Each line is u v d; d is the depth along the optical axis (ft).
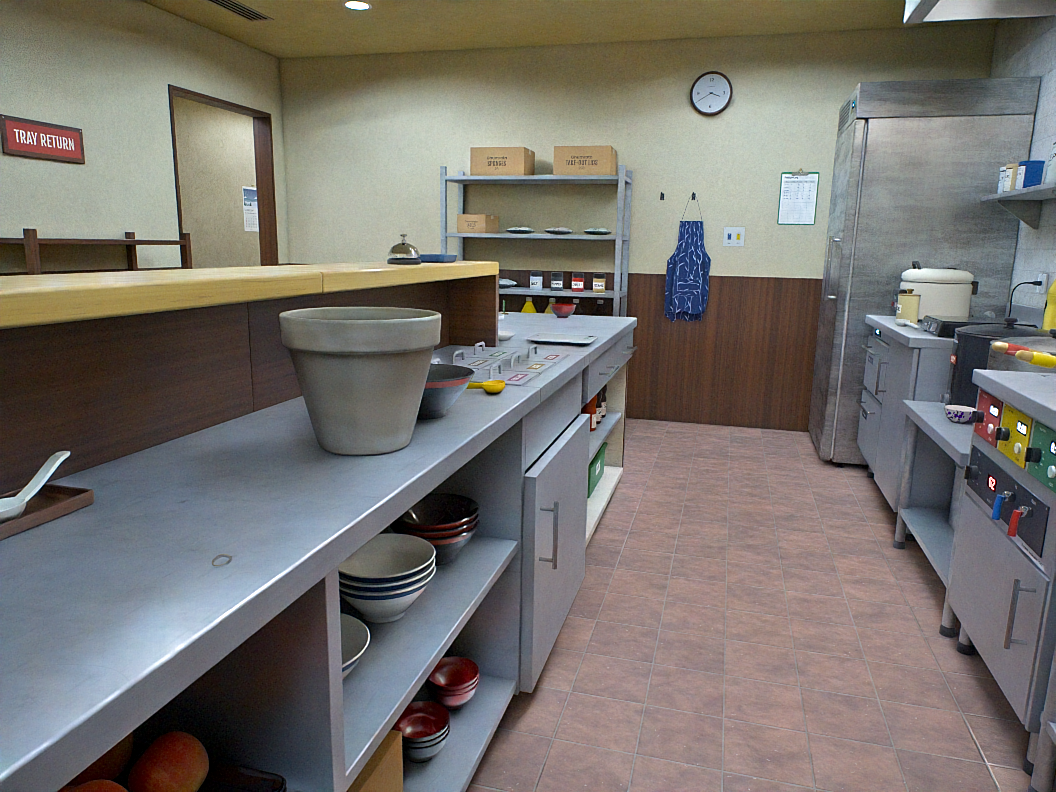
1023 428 5.795
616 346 9.552
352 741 3.316
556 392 6.444
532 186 16.377
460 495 5.436
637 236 15.996
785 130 14.853
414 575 4.222
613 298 16.384
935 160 11.931
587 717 6.122
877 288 12.509
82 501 2.915
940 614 7.984
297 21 14.352
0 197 10.998
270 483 3.275
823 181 14.850
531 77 15.938
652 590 8.408
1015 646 5.655
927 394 9.480
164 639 1.988
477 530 5.674
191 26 14.522
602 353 8.504
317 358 3.502
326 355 3.479
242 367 4.497
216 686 3.034
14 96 11.099
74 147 12.096
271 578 2.358
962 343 8.494
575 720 6.080
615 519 10.569
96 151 12.582
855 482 12.476
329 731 2.927
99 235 12.762
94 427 3.464
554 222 16.403
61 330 3.256
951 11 8.698
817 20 13.642
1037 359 5.793
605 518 10.600
